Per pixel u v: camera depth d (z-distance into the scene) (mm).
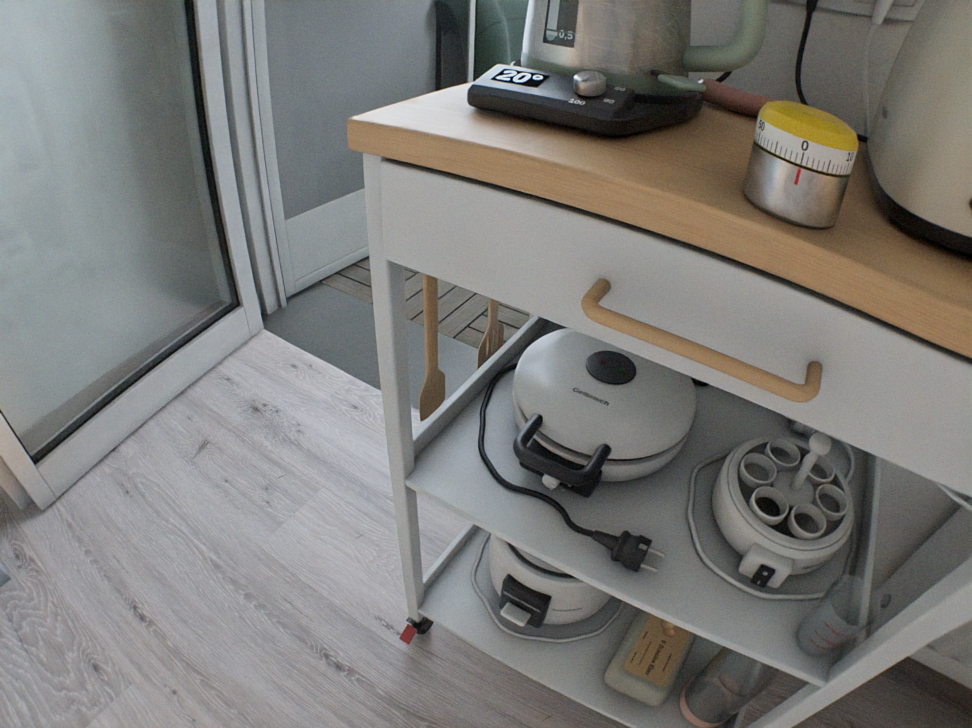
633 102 376
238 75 1228
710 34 582
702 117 456
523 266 376
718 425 709
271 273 1609
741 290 296
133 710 741
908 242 280
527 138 359
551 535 578
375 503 1148
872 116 517
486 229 378
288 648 879
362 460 1239
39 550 957
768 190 277
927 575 650
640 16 366
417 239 418
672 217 299
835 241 266
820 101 547
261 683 819
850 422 291
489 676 862
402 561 759
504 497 617
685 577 533
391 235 431
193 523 1071
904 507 725
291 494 1154
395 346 517
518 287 388
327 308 1691
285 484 1174
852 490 612
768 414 725
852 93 518
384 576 1014
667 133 396
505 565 769
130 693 763
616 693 722
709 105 505
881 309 249
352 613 947
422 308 1704
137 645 835
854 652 400
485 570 898
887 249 267
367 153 403
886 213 316
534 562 739
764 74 571
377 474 1210
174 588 944
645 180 308
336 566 1024
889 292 242
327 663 864
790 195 267
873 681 795
